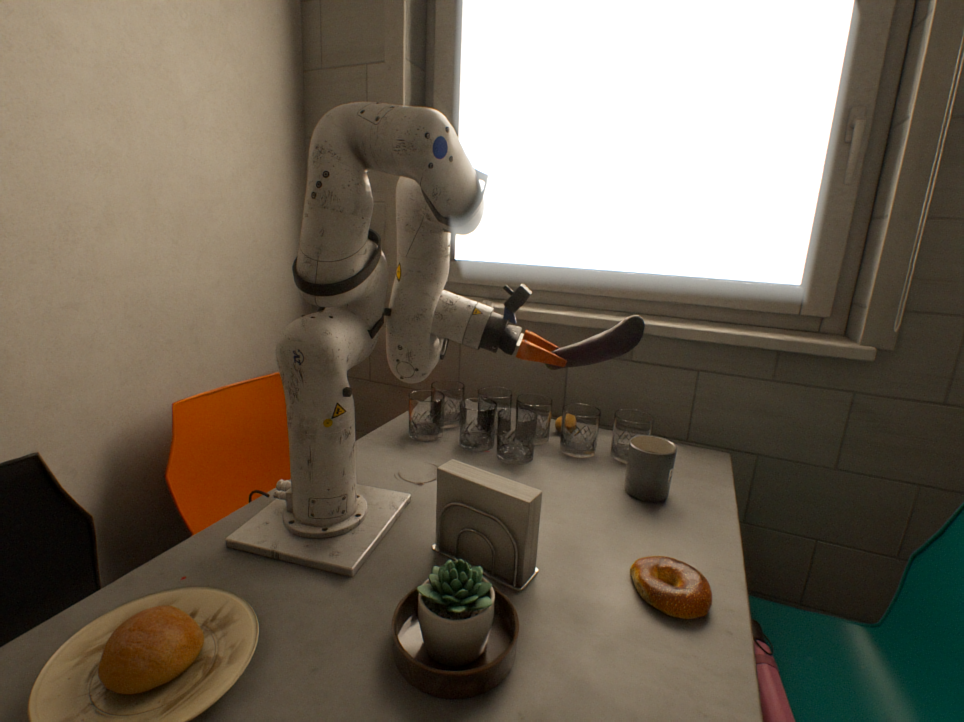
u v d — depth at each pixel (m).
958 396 0.952
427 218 0.704
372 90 1.324
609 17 1.153
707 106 1.113
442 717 0.463
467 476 0.663
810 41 1.011
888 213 0.934
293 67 1.368
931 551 0.840
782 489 1.122
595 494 0.880
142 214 1.054
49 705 0.434
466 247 1.431
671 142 1.159
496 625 0.572
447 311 0.791
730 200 1.135
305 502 0.703
